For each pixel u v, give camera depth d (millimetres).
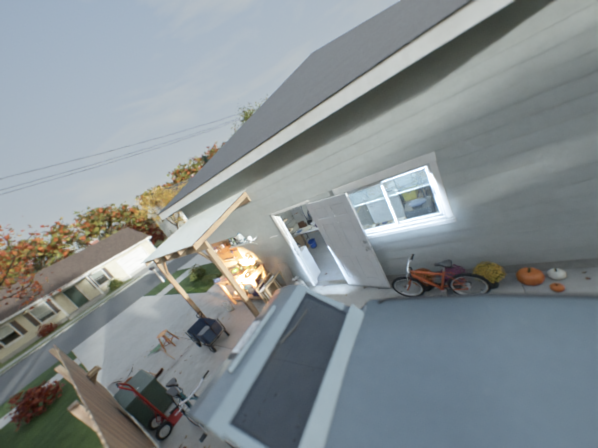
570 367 988
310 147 3541
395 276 4101
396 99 2708
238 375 1482
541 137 2307
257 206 4792
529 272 2844
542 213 2630
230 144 5386
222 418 1287
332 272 5455
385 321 1705
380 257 4027
